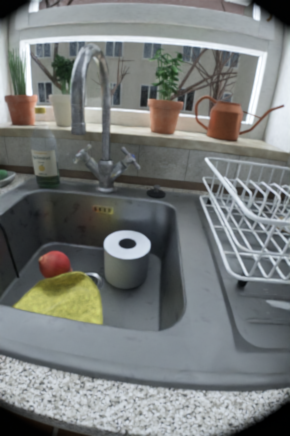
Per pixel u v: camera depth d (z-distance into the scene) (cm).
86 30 63.9
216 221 48.8
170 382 18.4
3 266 45.2
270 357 20.6
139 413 16.1
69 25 63.3
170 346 21.8
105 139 52.0
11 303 43.3
